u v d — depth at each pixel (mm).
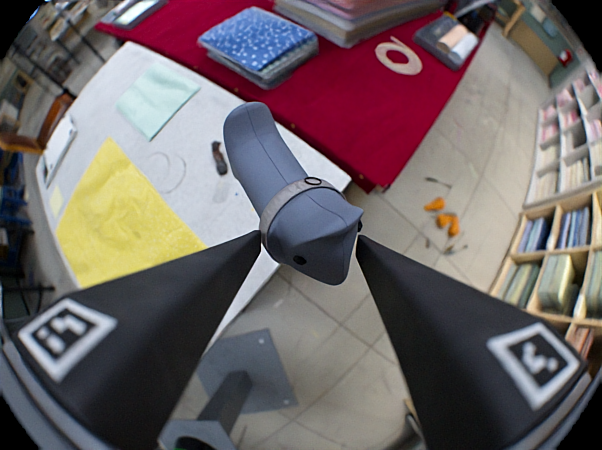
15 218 951
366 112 410
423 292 51
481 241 1119
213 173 405
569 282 511
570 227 598
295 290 1121
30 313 1012
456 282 55
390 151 399
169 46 457
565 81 851
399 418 1005
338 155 402
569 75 692
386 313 67
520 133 1201
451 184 1163
